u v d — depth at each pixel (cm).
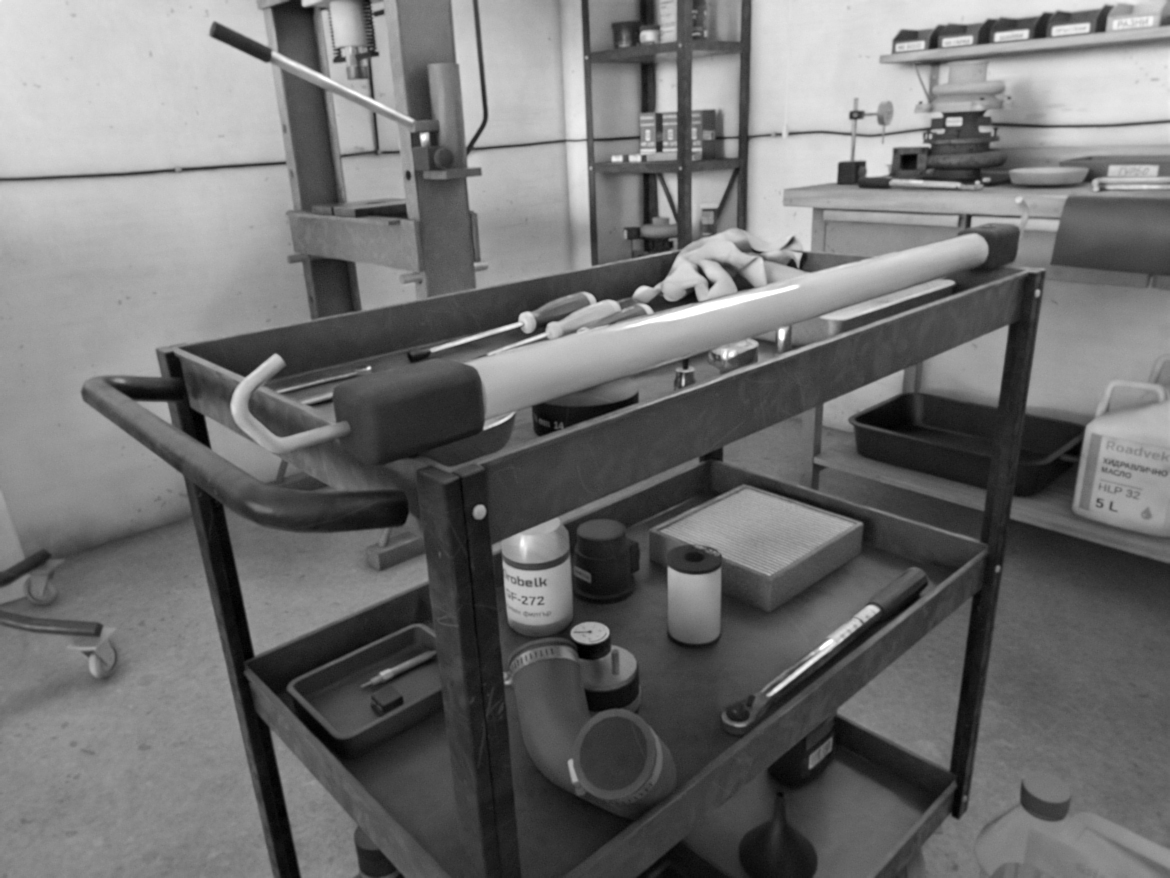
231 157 236.6
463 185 205.2
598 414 61.6
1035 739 146.7
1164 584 191.3
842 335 68.5
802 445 229.0
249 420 41.7
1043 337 237.3
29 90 202.5
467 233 209.2
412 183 197.2
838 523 112.7
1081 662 166.2
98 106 212.7
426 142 189.4
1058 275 170.1
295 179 240.6
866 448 223.1
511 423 59.9
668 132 299.8
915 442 211.5
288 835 96.7
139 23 214.5
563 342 54.1
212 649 185.0
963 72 190.6
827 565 108.0
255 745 89.2
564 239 324.2
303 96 240.3
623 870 65.4
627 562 105.7
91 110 211.8
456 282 210.3
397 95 192.2
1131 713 151.7
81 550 233.9
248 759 91.4
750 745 74.3
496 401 49.9
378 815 67.3
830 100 265.1
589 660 85.3
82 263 218.2
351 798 72.5
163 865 130.0
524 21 290.1
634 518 124.5
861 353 71.6
